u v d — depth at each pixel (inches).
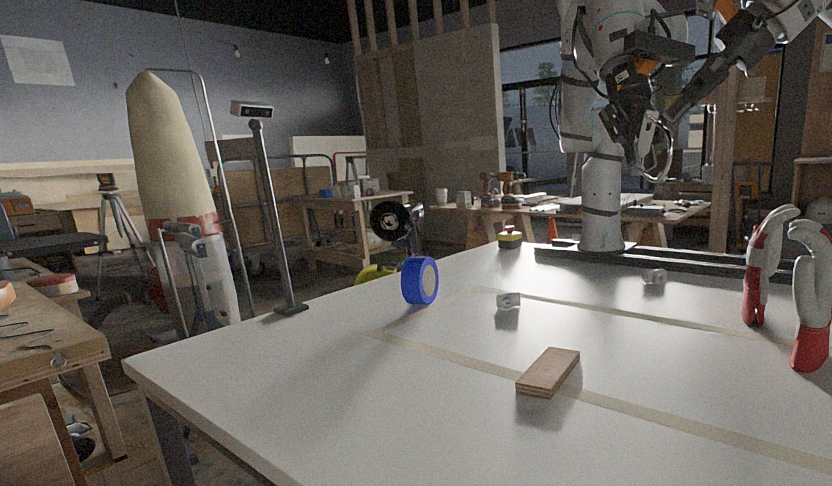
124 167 253.18
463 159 214.47
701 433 23.12
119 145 263.78
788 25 24.26
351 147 292.47
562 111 53.81
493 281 51.09
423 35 314.98
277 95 331.74
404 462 22.09
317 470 21.83
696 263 49.92
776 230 35.25
